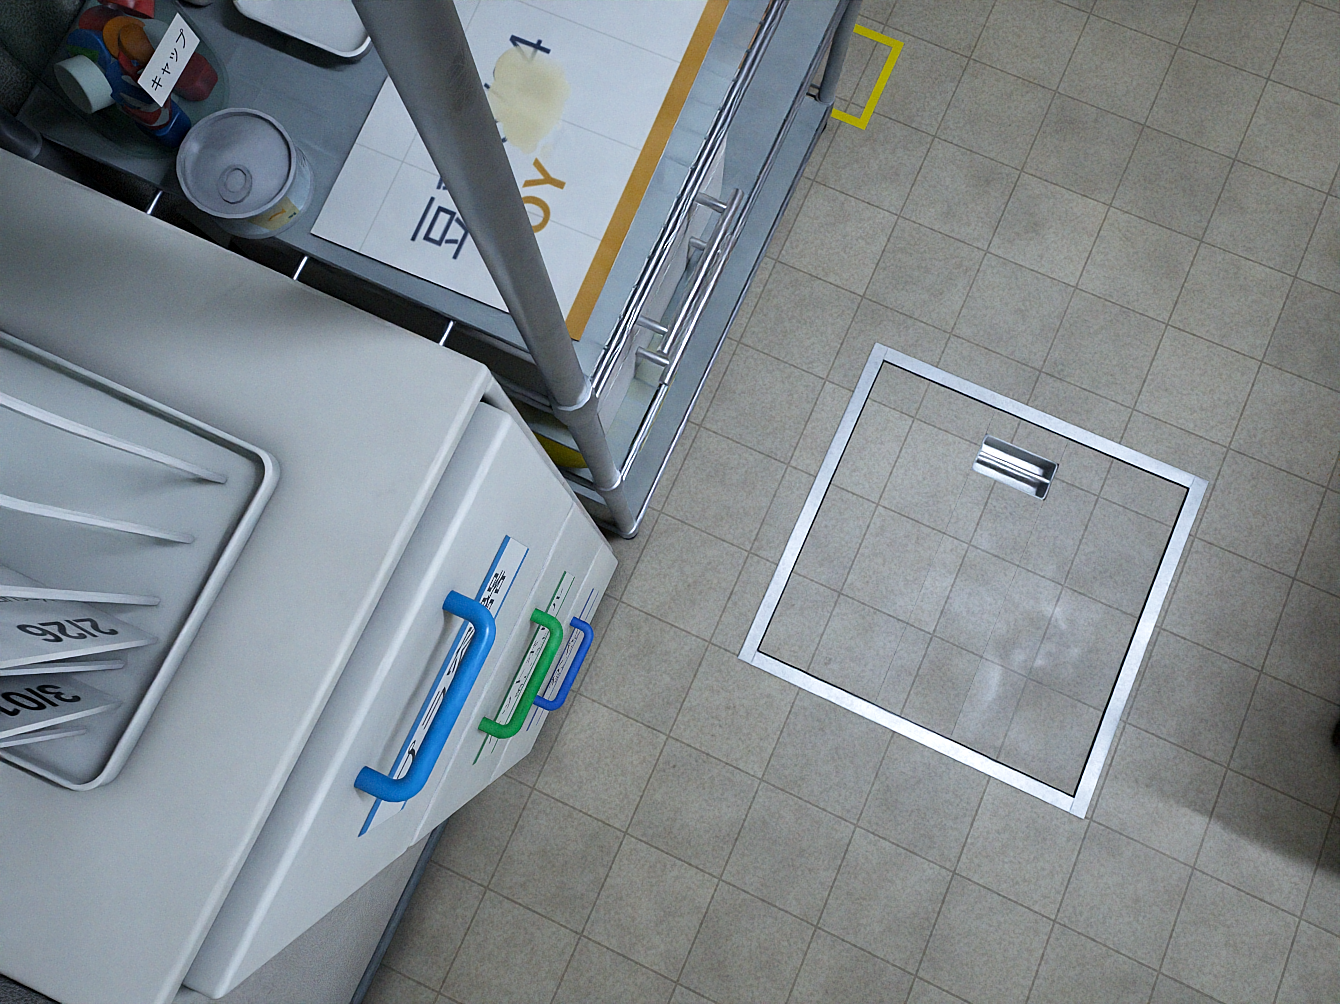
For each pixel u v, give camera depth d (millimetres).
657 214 746
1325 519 1384
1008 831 1316
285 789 439
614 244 612
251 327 451
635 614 1370
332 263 616
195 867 411
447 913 1305
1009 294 1446
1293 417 1410
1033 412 1413
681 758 1336
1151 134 1486
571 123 626
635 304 612
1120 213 1465
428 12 229
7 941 407
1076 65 1507
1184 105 1494
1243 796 1322
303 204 616
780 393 1423
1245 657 1353
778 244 1463
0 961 406
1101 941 1292
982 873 1307
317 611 428
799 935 1296
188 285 455
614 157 622
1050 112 1494
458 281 609
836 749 1336
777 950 1293
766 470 1404
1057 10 1523
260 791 416
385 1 220
